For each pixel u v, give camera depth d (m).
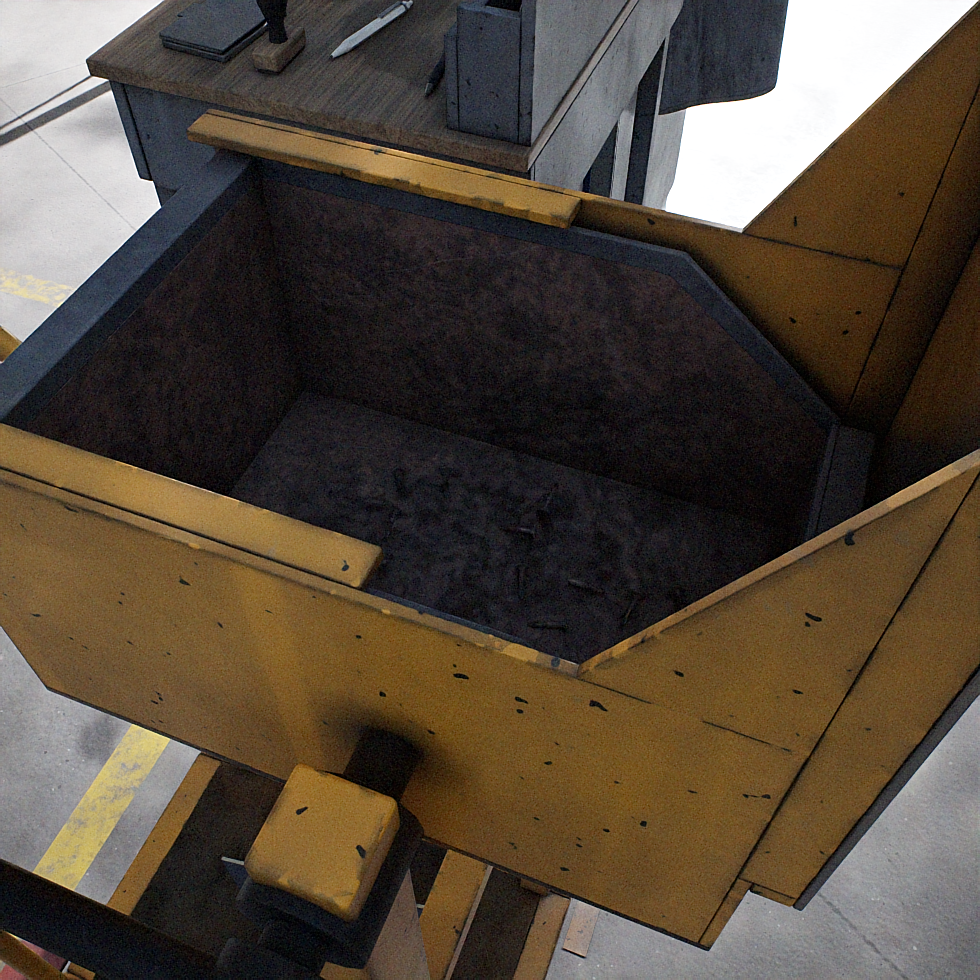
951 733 1.651
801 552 0.219
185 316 0.472
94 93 2.954
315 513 0.555
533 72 0.807
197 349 0.490
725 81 1.830
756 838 0.329
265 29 0.987
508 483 0.570
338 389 0.605
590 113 1.018
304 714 0.398
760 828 0.322
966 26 0.341
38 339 0.406
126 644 0.415
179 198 0.470
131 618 0.391
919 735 0.250
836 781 0.282
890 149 0.382
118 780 1.592
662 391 0.507
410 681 0.338
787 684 0.255
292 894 0.327
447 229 0.480
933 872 1.506
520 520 0.553
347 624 0.324
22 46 3.135
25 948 1.109
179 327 0.470
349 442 0.590
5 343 0.845
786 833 0.318
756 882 0.355
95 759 1.615
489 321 0.515
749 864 0.346
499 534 0.547
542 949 1.283
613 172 1.751
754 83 1.841
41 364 0.397
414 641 0.315
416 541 0.543
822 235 0.419
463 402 0.571
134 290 0.431
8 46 3.134
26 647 0.468
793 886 0.346
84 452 0.350
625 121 1.723
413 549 0.540
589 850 0.393
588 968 1.417
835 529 0.212
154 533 0.328
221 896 1.323
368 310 0.543
